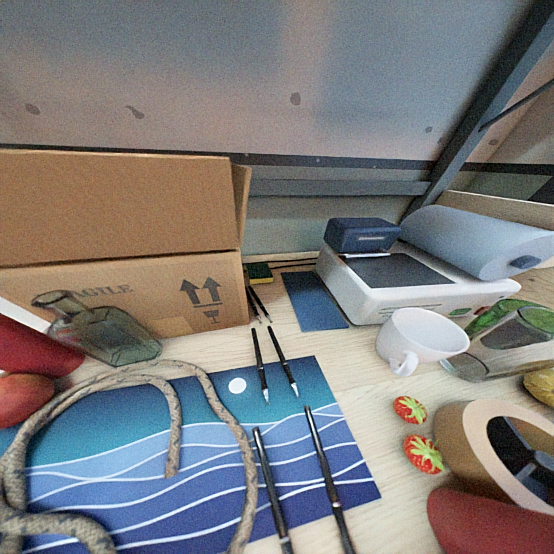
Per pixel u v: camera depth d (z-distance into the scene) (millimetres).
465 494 154
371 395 245
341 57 307
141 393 236
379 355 290
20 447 180
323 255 426
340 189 452
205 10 252
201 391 240
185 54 276
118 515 156
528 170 434
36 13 232
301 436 204
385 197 525
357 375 267
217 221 166
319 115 360
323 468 176
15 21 233
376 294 270
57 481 171
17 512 147
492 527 120
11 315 330
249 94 320
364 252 383
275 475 179
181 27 258
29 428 190
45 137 314
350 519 160
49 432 201
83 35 249
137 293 220
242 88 313
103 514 156
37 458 183
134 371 262
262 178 427
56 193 121
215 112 330
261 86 316
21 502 156
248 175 156
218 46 276
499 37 324
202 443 197
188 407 225
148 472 178
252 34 274
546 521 106
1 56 250
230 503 163
